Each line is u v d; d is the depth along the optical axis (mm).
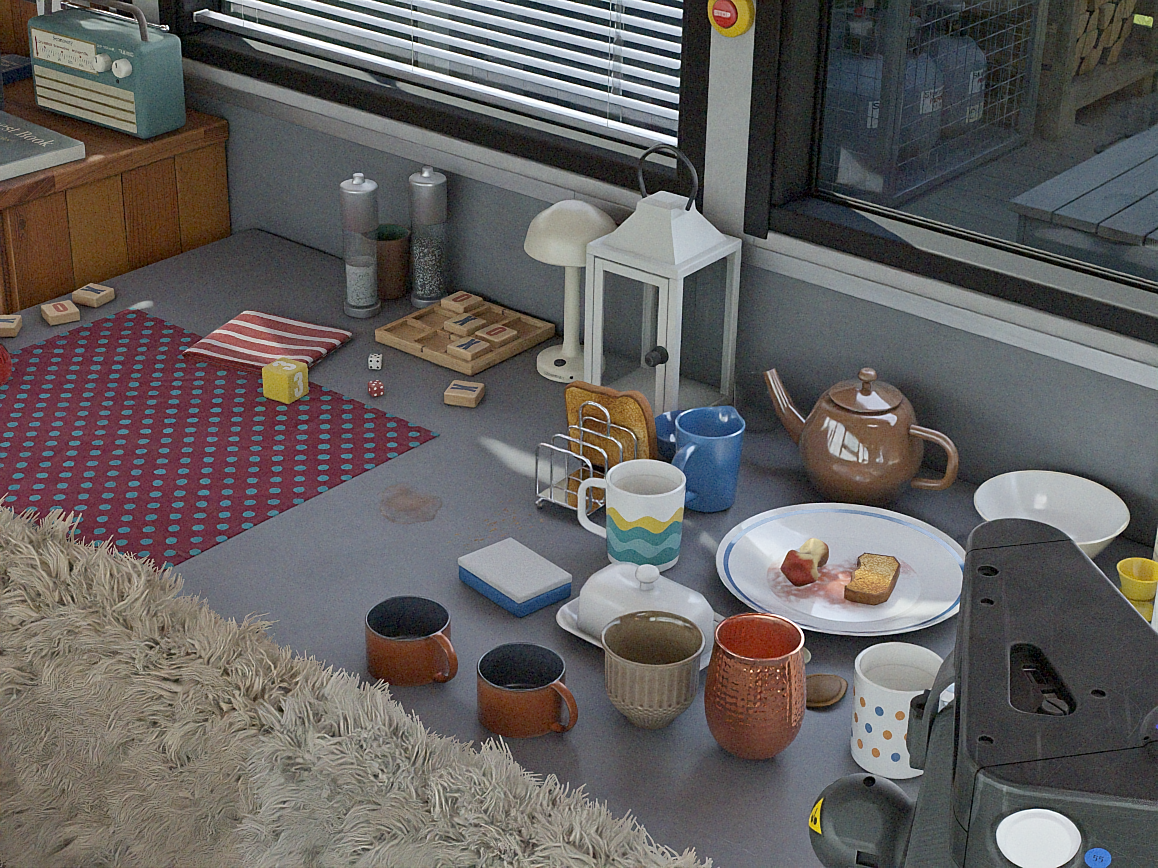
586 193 2529
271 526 2171
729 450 2179
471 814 1619
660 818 1733
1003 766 696
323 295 2736
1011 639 768
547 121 2612
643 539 2072
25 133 2783
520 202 2607
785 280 2374
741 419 2207
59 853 2042
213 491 2235
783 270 2366
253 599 2038
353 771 1676
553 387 2493
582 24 2479
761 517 2162
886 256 2275
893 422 2188
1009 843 696
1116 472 2175
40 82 2897
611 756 1812
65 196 2751
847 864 895
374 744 1669
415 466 2300
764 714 1759
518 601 2004
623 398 2205
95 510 2192
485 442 2357
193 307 2692
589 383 2242
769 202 2351
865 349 2334
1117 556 2148
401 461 2310
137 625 1855
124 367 2518
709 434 2242
